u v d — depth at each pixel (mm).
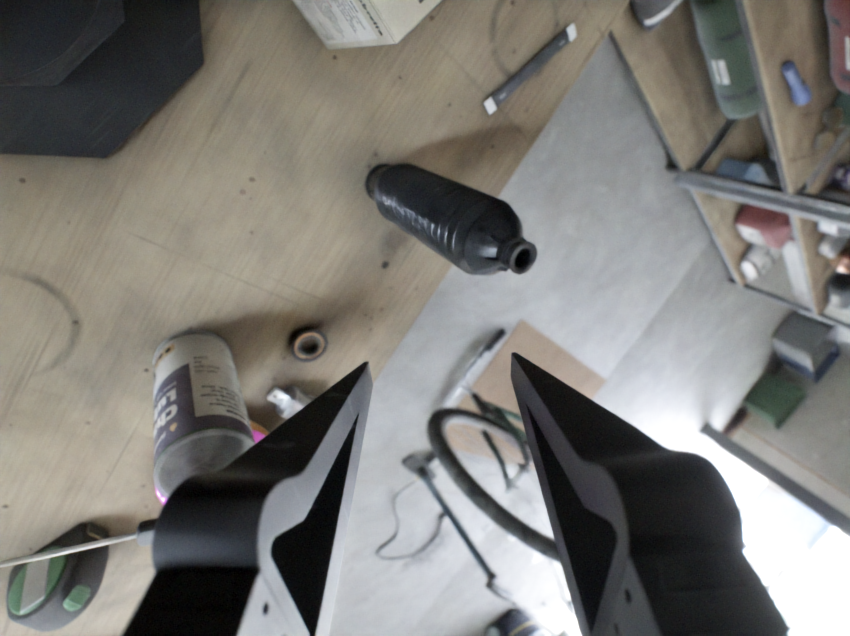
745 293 3027
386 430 1836
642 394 2944
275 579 78
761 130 2011
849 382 3943
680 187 2067
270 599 76
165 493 253
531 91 395
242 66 279
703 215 2143
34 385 304
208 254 323
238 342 368
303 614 99
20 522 344
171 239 306
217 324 351
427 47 331
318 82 306
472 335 1825
